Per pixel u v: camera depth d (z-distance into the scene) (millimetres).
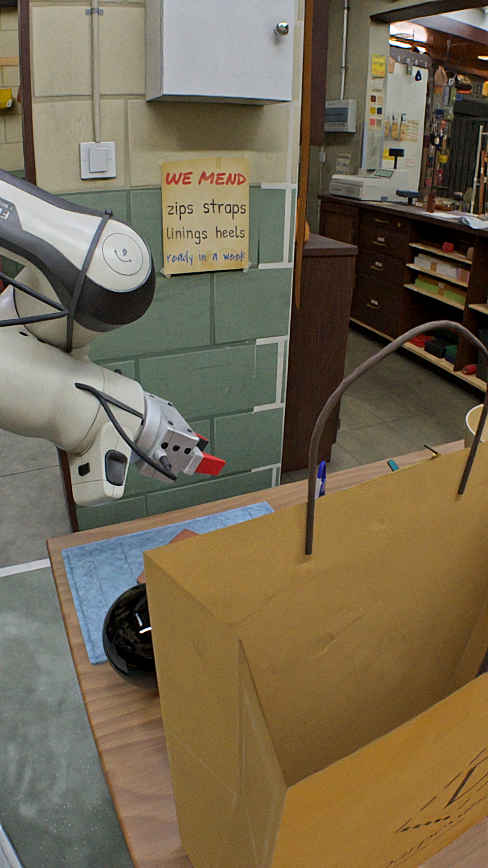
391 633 346
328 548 269
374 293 3550
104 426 488
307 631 295
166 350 1514
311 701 339
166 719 268
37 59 1040
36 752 1137
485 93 5523
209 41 1039
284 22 1048
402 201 3639
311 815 149
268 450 1822
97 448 490
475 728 190
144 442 529
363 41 3619
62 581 620
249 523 235
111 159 1208
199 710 230
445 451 903
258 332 1605
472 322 2885
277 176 1404
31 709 1241
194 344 1540
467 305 2812
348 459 2340
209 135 1282
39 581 1650
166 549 219
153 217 1328
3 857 791
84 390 479
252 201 1411
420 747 165
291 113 1334
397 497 278
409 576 322
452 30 4317
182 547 223
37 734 1180
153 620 231
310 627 295
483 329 2855
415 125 4664
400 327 3419
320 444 2247
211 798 263
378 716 408
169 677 241
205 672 208
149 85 1131
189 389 1600
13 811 999
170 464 516
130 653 431
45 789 1056
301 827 151
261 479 1868
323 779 137
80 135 1163
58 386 459
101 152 1185
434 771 193
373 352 3519
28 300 451
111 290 416
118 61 1112
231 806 250
